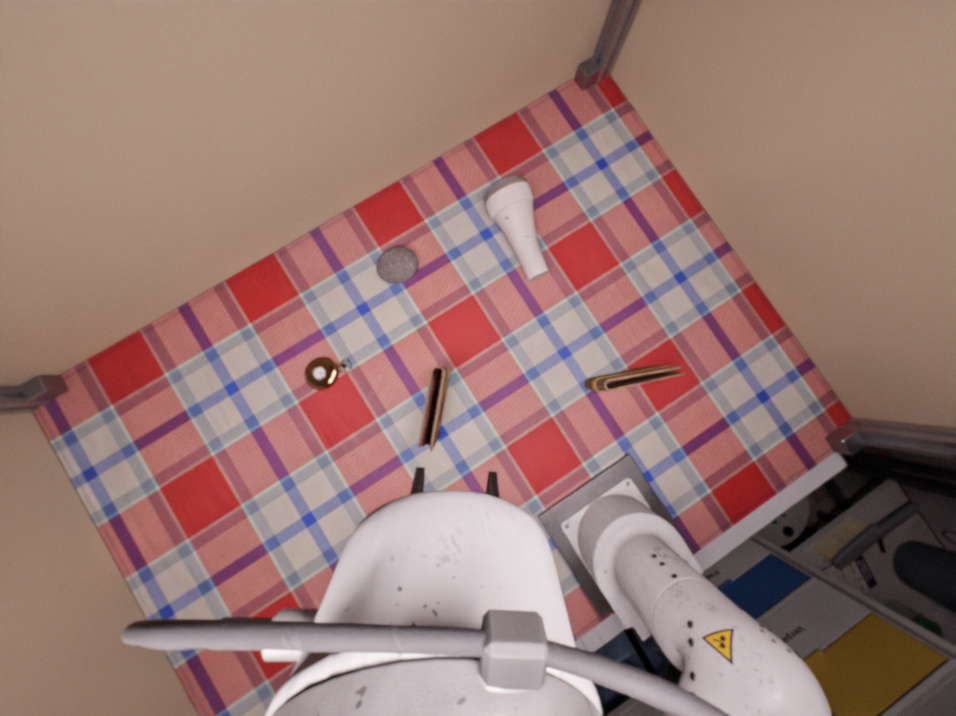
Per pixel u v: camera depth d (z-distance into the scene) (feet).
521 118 1.778
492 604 0.261
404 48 1.148
